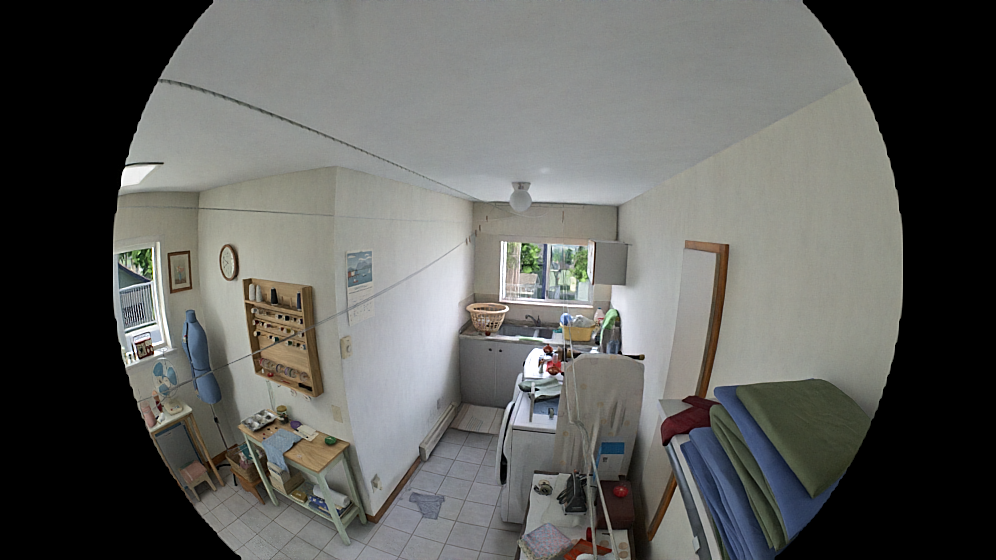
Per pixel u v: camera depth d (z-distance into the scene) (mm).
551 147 1231
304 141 1033
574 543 1113
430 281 2910
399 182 2242
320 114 780
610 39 441
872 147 234
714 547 257
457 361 3742
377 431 2006
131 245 1097
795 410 305
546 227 3915
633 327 2488
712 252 1051
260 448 2003
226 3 187
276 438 1565
